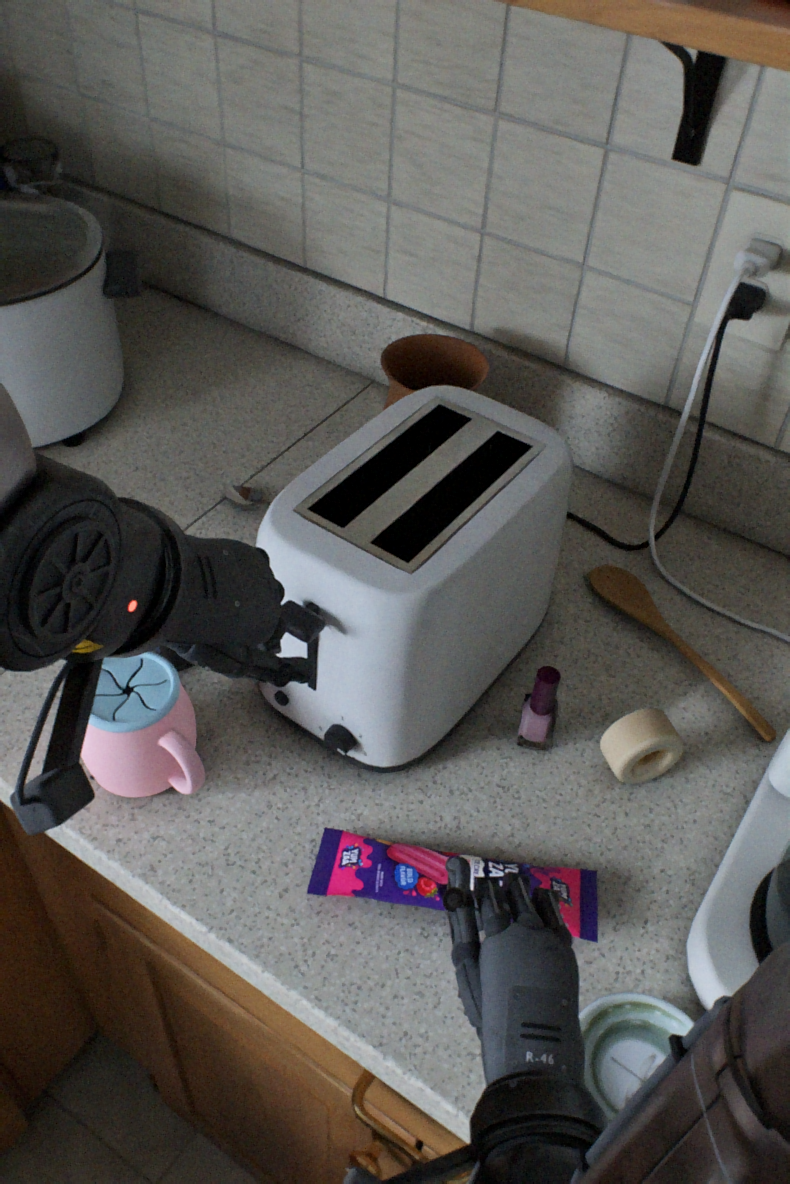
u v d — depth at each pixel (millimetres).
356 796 763
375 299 1095
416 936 686
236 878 710
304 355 1191
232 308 1222
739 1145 295
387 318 1090
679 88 795
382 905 701
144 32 1067
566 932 527
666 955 685
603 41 807
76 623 327
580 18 619
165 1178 1375
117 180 1225
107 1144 1401
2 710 803
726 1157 299
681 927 700
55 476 303
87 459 1033
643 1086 372
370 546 681
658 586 941
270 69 1004
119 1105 1437
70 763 376
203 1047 1029
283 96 1014
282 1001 673
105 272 1001
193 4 1011
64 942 1204
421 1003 654
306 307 1150
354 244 1073
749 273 798
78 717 385
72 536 309
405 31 898
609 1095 611
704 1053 324
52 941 1201
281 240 1129
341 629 681
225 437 1071
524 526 727
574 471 1058
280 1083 937
